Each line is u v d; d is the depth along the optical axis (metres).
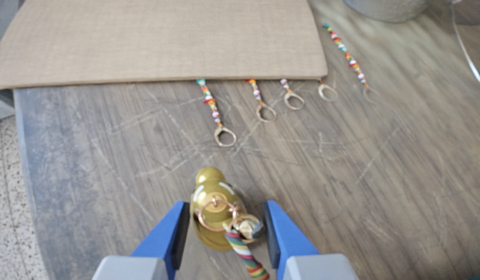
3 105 0.920
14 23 0.165
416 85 0.166
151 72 0.150
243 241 0.085
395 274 0.116
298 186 0.133
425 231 0.125
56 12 0.170
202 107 0.149
